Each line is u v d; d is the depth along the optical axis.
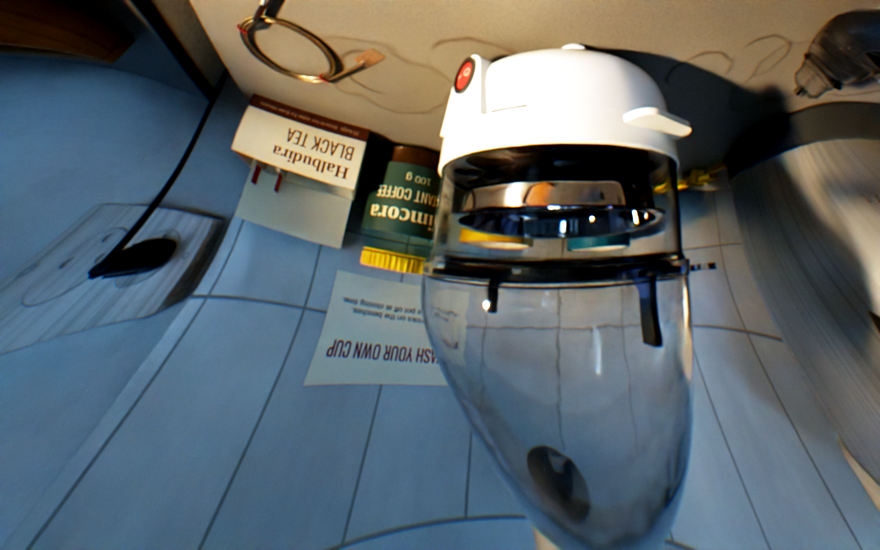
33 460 0.236
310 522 0.227
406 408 0.255
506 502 0.247
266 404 0.243
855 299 0.194
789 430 0.325
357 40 0.227
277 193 0.326
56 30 0.212
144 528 0.222
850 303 0.195
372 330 0.284
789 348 0.231
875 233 0.197
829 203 0.212
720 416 0.310
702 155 0.351
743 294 0.386
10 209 0.293
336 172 0.306
